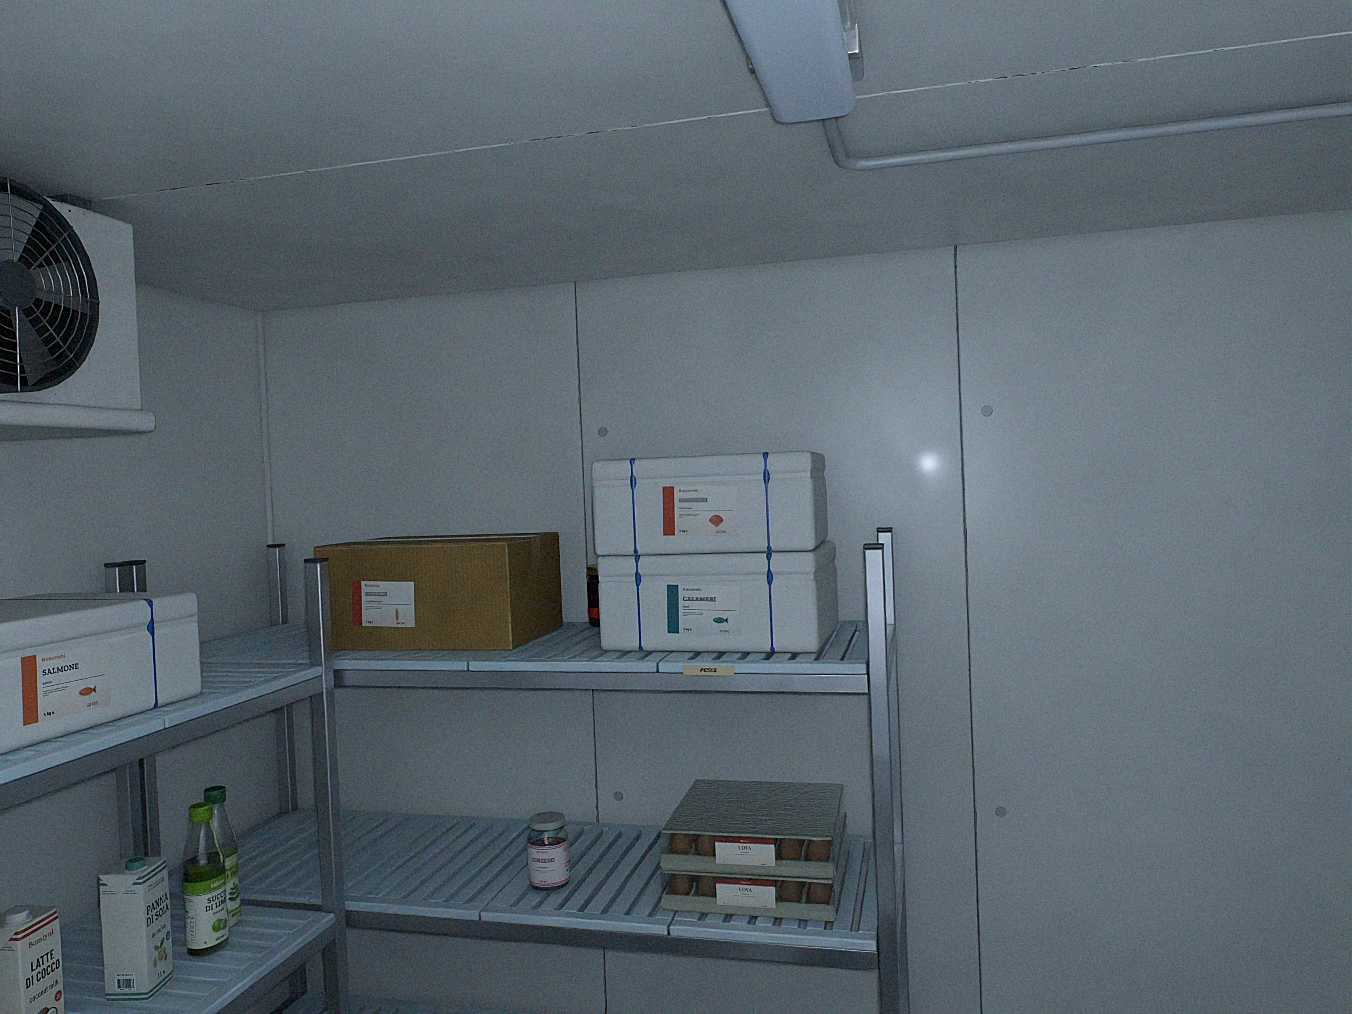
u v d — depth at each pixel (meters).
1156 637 1.885
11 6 0.861
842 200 1.592
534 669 1.681
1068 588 1.921
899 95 1.154
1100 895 1.923
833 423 2.024
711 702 2.105
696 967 2.130
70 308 1.316
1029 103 1.196
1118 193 1.617
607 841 2.030
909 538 1.993
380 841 2.083
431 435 2.248
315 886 1.858
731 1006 2.114
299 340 2.326
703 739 2.111
